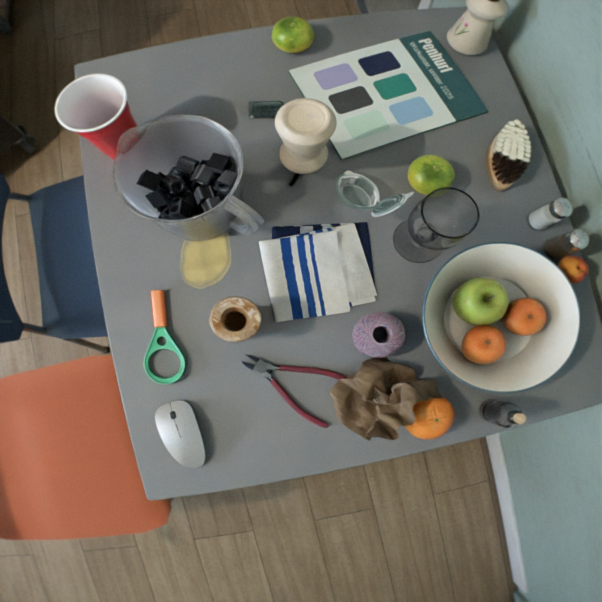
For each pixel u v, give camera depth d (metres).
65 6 1.620
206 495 1.364
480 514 1.361
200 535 1.344
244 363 0.691
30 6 1.622
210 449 0.677
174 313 0.706
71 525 0.914
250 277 0.716
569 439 0.927
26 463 0.946
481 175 0.745
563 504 0.983
